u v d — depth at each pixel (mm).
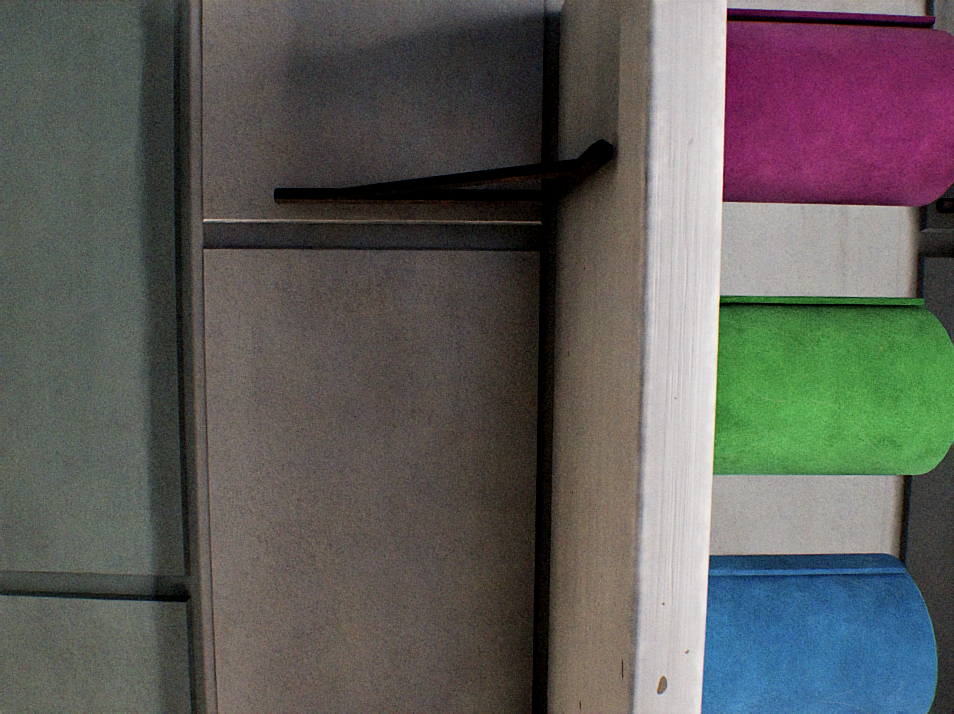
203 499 444
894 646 272
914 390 262
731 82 253
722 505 444
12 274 428
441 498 442
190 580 448
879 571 289
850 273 434
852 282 434
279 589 445
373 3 419
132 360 433
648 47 208
